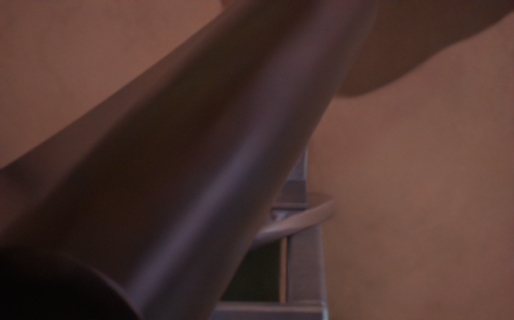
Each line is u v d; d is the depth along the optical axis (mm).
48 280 67
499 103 464
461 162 471
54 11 461
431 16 456
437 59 461
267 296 489
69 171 80
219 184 83
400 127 468
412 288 486
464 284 485
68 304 67
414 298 487
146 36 463
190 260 74
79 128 144
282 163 98
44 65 467
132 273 68
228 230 82
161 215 75
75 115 472
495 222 477
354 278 486
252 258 485
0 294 68
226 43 107
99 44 464
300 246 416
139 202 74
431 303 487
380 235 480
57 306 67
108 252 68
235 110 93
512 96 463
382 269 484
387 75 463
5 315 68
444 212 477
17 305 68
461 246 480
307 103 108
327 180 475
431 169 472
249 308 355
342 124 469
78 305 67
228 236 82
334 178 475
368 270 485
